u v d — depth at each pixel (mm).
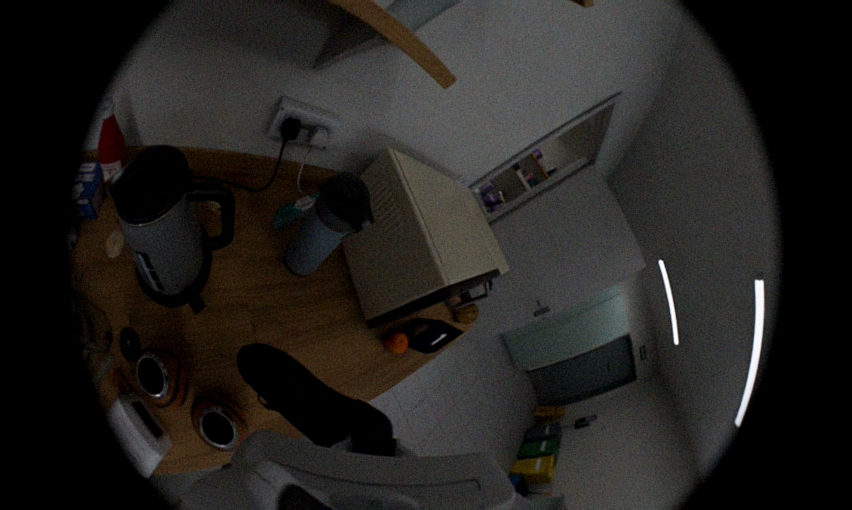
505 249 1843
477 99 489
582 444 1687
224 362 213
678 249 955
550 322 2655
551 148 2061
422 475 94
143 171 58
